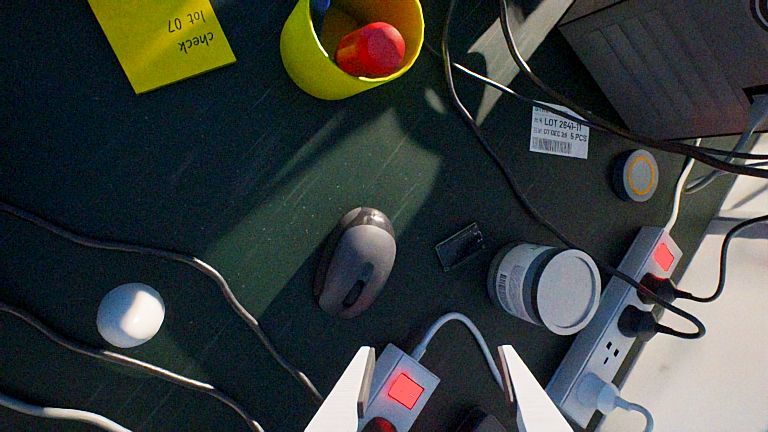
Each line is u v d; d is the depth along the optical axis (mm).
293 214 399
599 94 551
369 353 177
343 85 342
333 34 404
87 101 332
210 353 375
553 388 524
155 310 281
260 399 394
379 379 415
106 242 336
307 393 411
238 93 376
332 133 411
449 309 472
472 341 486
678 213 624
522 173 506
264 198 388
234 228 379
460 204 473
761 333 539
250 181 383
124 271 346
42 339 326
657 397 572
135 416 354
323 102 407
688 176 630
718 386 533
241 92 377
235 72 374
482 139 474
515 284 451
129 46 334
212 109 368
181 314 364
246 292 385
